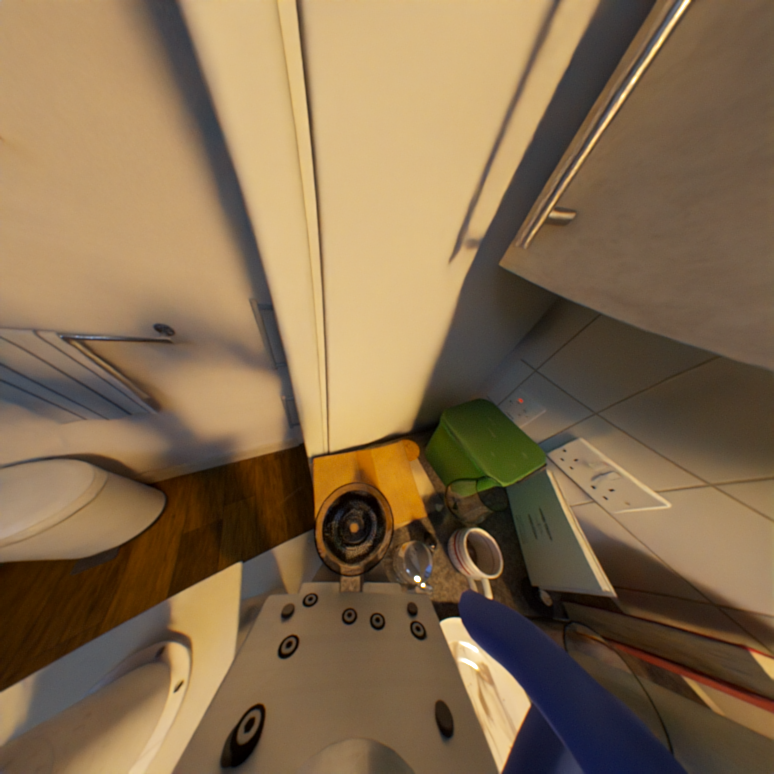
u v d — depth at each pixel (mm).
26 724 332
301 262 223
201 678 352
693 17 170
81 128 467
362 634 103
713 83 163
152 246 570
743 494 361
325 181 191
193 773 71
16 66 434
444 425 498
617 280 190
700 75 166
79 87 447
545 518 490
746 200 155
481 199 251
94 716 265
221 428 1115
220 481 1284
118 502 946
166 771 320
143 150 489
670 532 421
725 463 363
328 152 182
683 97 170
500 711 376
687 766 311
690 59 169
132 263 582
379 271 260
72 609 959
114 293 613
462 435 469
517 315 444
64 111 456
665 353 378
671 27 150
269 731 76
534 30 194
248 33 148
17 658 901
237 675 88
